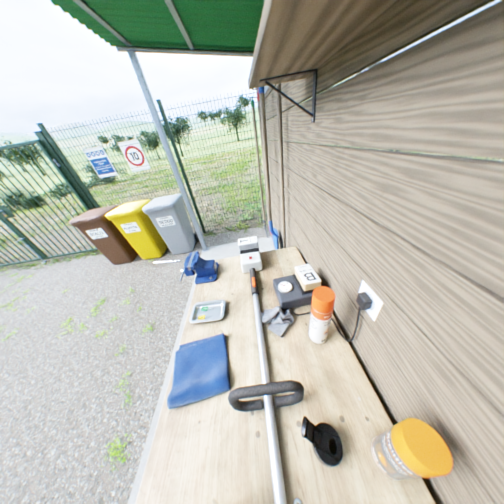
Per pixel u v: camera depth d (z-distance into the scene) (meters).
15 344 1.868
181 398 0.507
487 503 0.261
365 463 0.383
